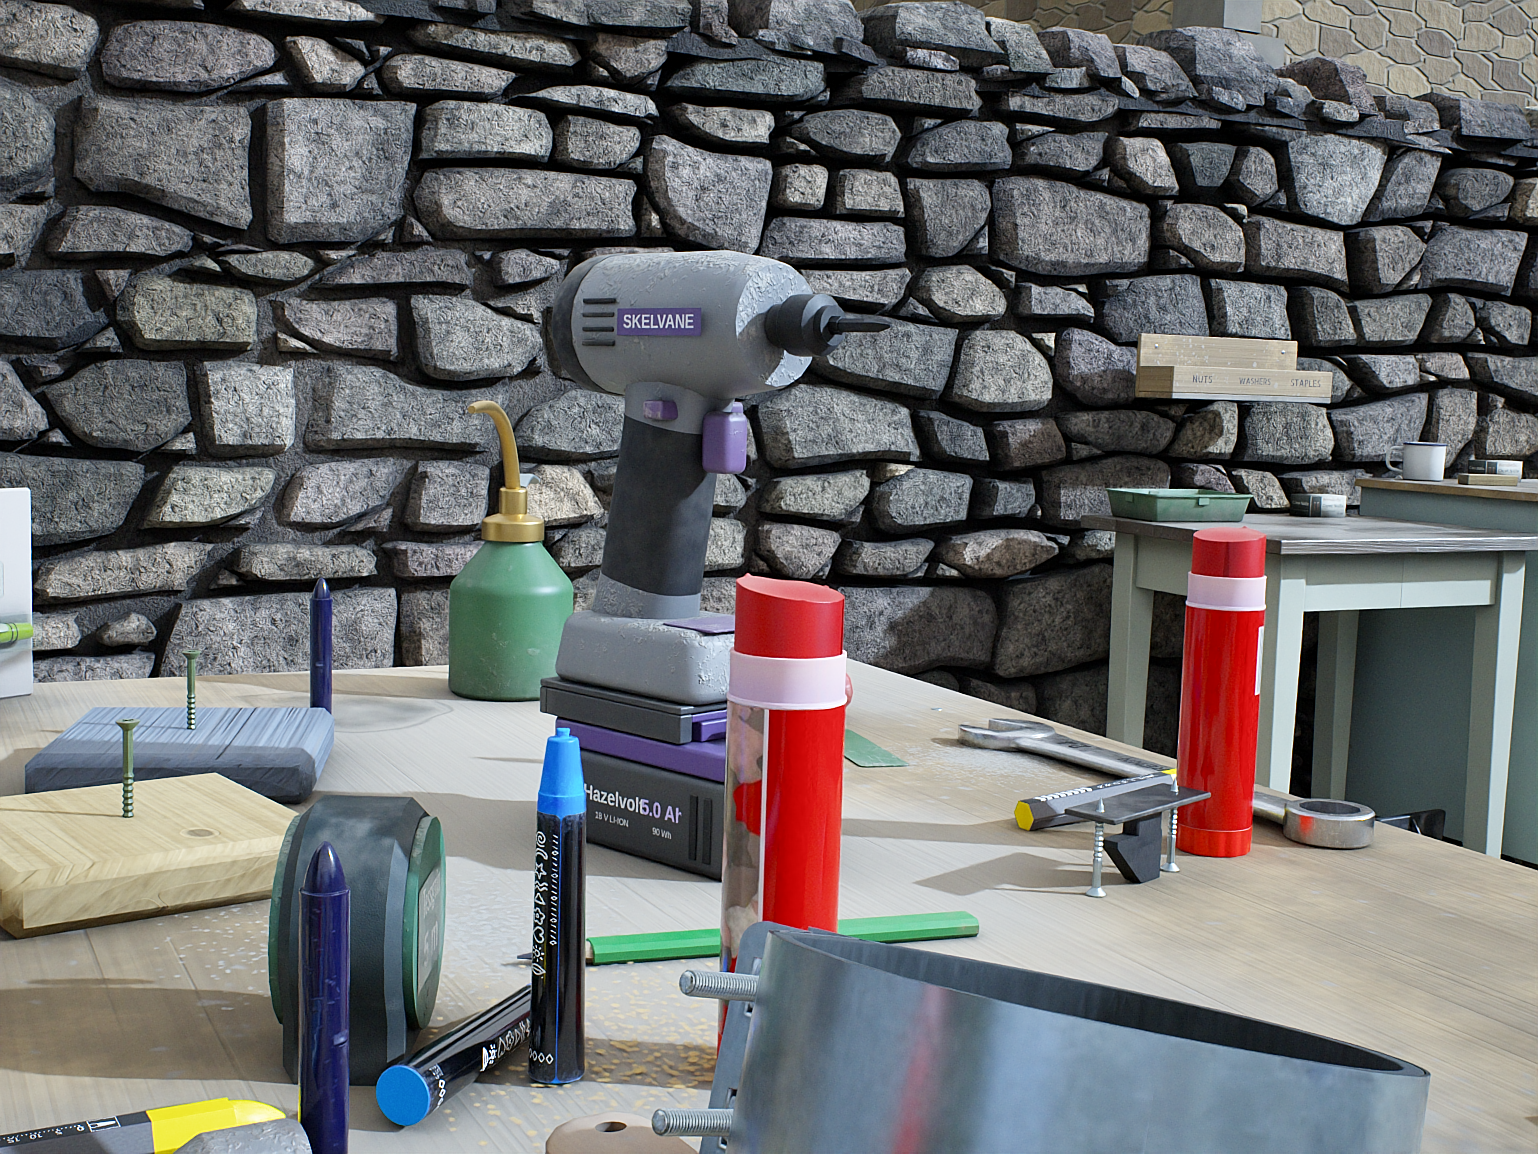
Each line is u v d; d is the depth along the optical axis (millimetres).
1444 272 4093
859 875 734
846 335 3401
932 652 3567
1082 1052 298
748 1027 410
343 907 411
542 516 3169
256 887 665
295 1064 499
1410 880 753
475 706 1083
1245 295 3855
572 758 497
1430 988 614
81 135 2775
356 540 3066
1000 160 3506
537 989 502
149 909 641
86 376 2824
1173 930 672
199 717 898
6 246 2733
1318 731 3882
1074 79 3565
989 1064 301
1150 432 3768
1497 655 3443
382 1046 500
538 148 3089
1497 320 4193
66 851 643
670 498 755
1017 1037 301
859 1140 312
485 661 1097
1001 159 3508
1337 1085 305
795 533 3397
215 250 2894
